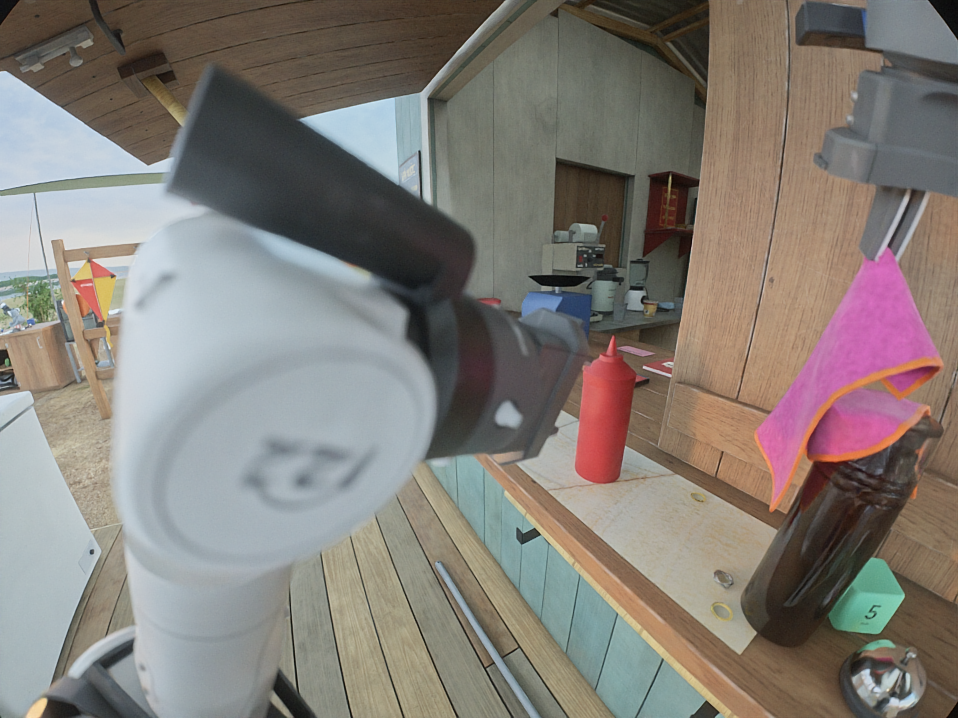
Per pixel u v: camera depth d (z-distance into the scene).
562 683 0.986
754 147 0.402
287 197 0.079
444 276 0.125
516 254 2.174
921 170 0.146
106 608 1.093
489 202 1.978
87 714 0.118
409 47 0.861
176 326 0.054
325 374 0.060
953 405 0.266
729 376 0.490
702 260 0.497
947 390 0.271
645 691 0.761
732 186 0.438
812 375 0.257
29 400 1.042
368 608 1.238
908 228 0.178
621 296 2.811
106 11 0.314
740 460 0.492
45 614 0.839
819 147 0.339
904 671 0.182
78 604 1.074
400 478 0.092
